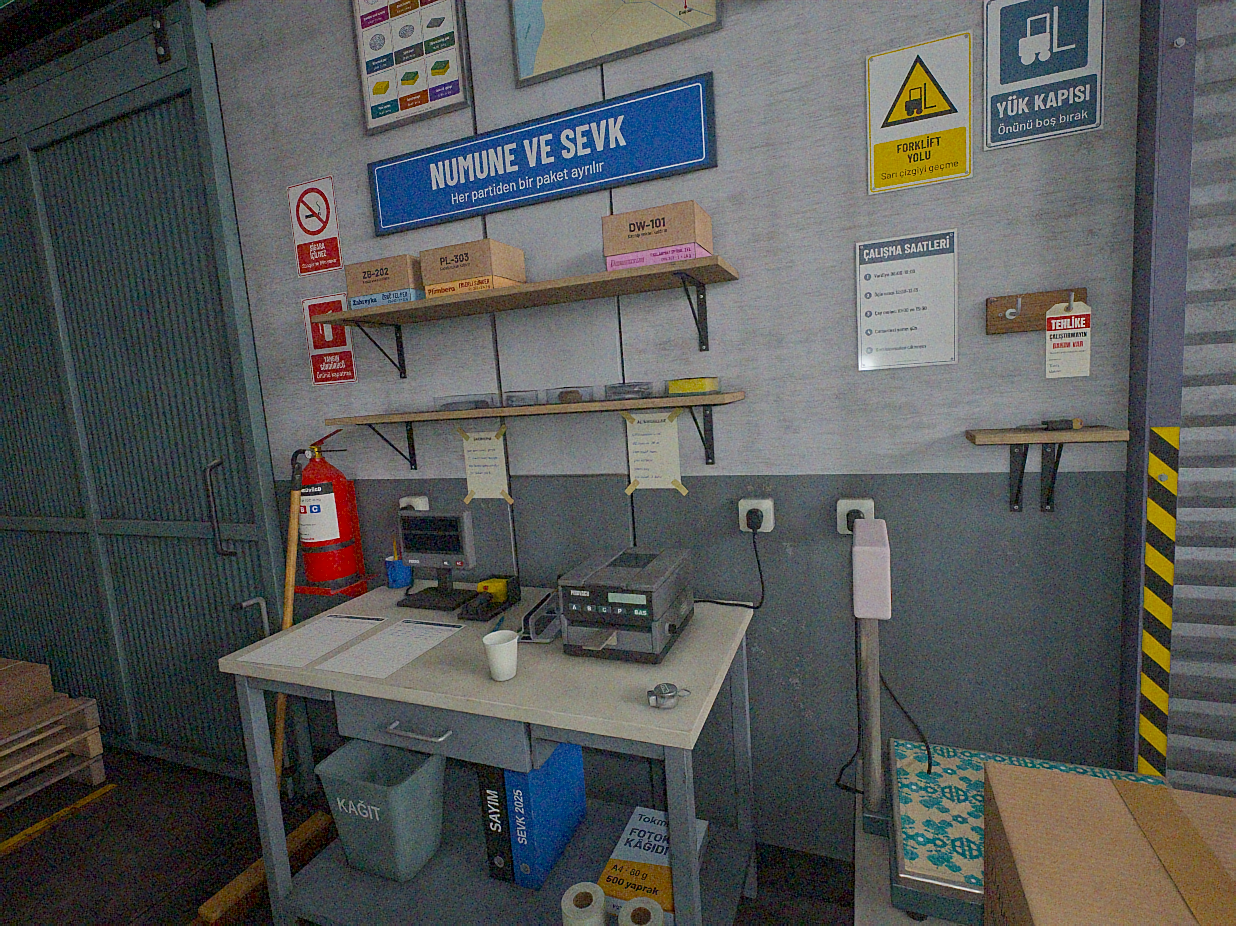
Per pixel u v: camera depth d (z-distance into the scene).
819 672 1.559
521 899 1.481
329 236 1.955
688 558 1.462
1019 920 0.562
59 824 2.184
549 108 1.619
